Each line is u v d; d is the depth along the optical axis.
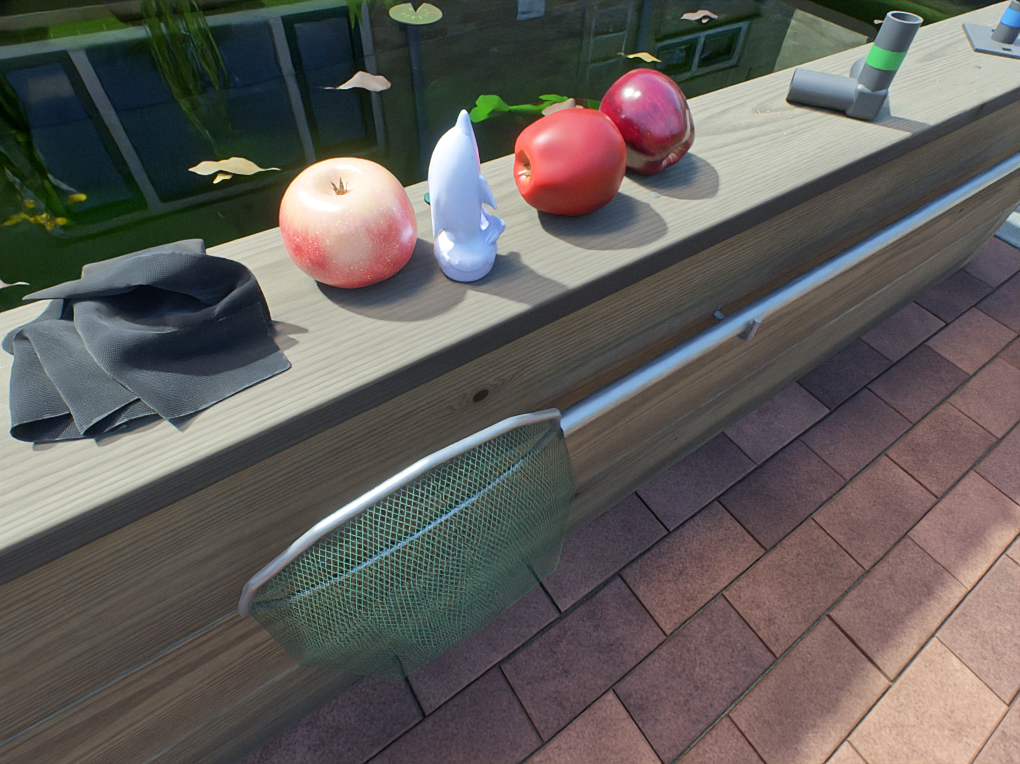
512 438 0.515
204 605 0.399
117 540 0.309
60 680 0.359
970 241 1.183
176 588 0.368
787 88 0.622
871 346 1.154
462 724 0.685
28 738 0.379
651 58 0.859
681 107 0.441
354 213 0.325
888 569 0.843
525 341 0.421
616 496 0.851
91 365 0.301
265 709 0.587
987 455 0.992
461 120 0.318
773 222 0.543
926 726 0.712
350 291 0.372
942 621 0.809
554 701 0.706
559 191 0.392
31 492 0.269
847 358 1.124
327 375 0.325
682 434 0.843
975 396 1.079
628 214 0.447
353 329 0.350
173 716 0.479
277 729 0.646
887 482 0.942
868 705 0.724
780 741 0.693
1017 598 0.827
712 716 0.706
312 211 0.324
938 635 0.787
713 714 0.708
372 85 0.749
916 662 0.761
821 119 0.577
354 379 0.324
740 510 0.893
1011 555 0.871
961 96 0.635
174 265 0.313
